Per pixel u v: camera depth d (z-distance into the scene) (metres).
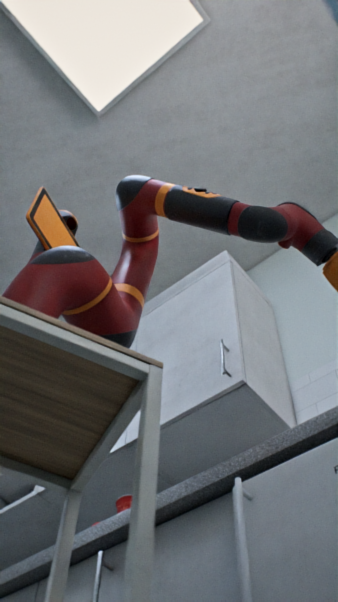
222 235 2.828
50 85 2.446
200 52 2.351
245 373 1.864
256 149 2.575
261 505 1.054
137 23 2.264
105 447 1.047
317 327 2.281
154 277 2.981
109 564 1.277
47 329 0.904
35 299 1.113
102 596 1.225
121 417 1.001
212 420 1.927
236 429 1.948
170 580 1.131
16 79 2.436
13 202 2.764
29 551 2.408
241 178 2.656
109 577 1.249
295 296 2.517
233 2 2.243
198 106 2.475
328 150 2.566
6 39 2.347
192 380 2.000
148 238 1.602
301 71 2.380
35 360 0.964
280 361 2.229
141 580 0.661
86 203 2.754
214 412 1.906
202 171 2.643
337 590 0.854
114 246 2.884
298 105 2.459
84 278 1.209
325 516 0.950
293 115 2.484
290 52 2.339
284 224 1.338
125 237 1.617
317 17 2.263
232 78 2.405
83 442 1.076
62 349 0.917
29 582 1.416
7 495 2.579
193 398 1.926
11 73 2.423
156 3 2.221
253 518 1.046
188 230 2.818
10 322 0.890
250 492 1.092
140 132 2.549
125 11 2.241
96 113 2.469
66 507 1.087
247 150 2.579
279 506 1.025
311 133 2.526
